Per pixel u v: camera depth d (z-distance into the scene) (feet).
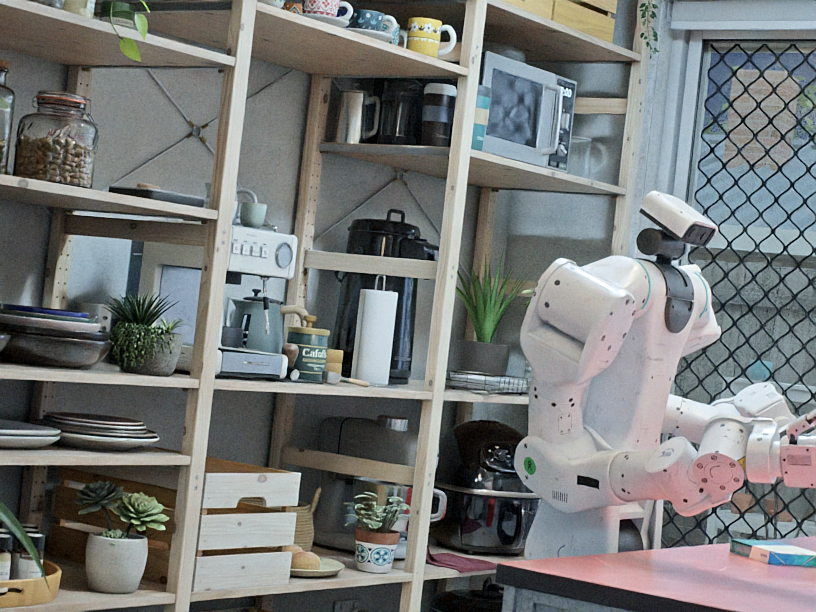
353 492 15.695
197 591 12.395
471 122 14.549
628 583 7.987
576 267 9.364
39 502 13.153
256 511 13.375
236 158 12.292
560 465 9.358
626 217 16.743
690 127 17.422
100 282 13.683
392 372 15.256
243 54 12.259
